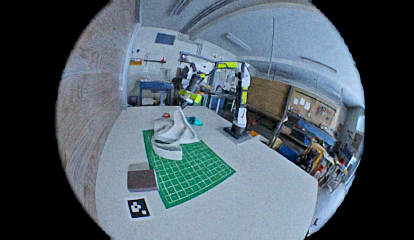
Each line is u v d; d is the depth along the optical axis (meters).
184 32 2.173
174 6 0.869
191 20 1.507
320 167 0.839
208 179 0.301
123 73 0.539
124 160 0.254
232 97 1.791
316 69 1.386
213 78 3.508
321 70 1.230
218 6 0.907
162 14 1.085
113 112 0.417
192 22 1.608
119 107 0.545
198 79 0.450
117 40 0.222
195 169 0.333
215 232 0.123
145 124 0.538
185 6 0.869
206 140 0.540
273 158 0.466
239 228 0.133
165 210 0.159
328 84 1.487
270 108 1.210
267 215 0.161
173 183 0.253
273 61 2.631
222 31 1.953
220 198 0.235
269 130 3.045
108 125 0.332
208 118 0.868
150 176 0.224
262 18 0.924
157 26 1.628
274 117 1.144
